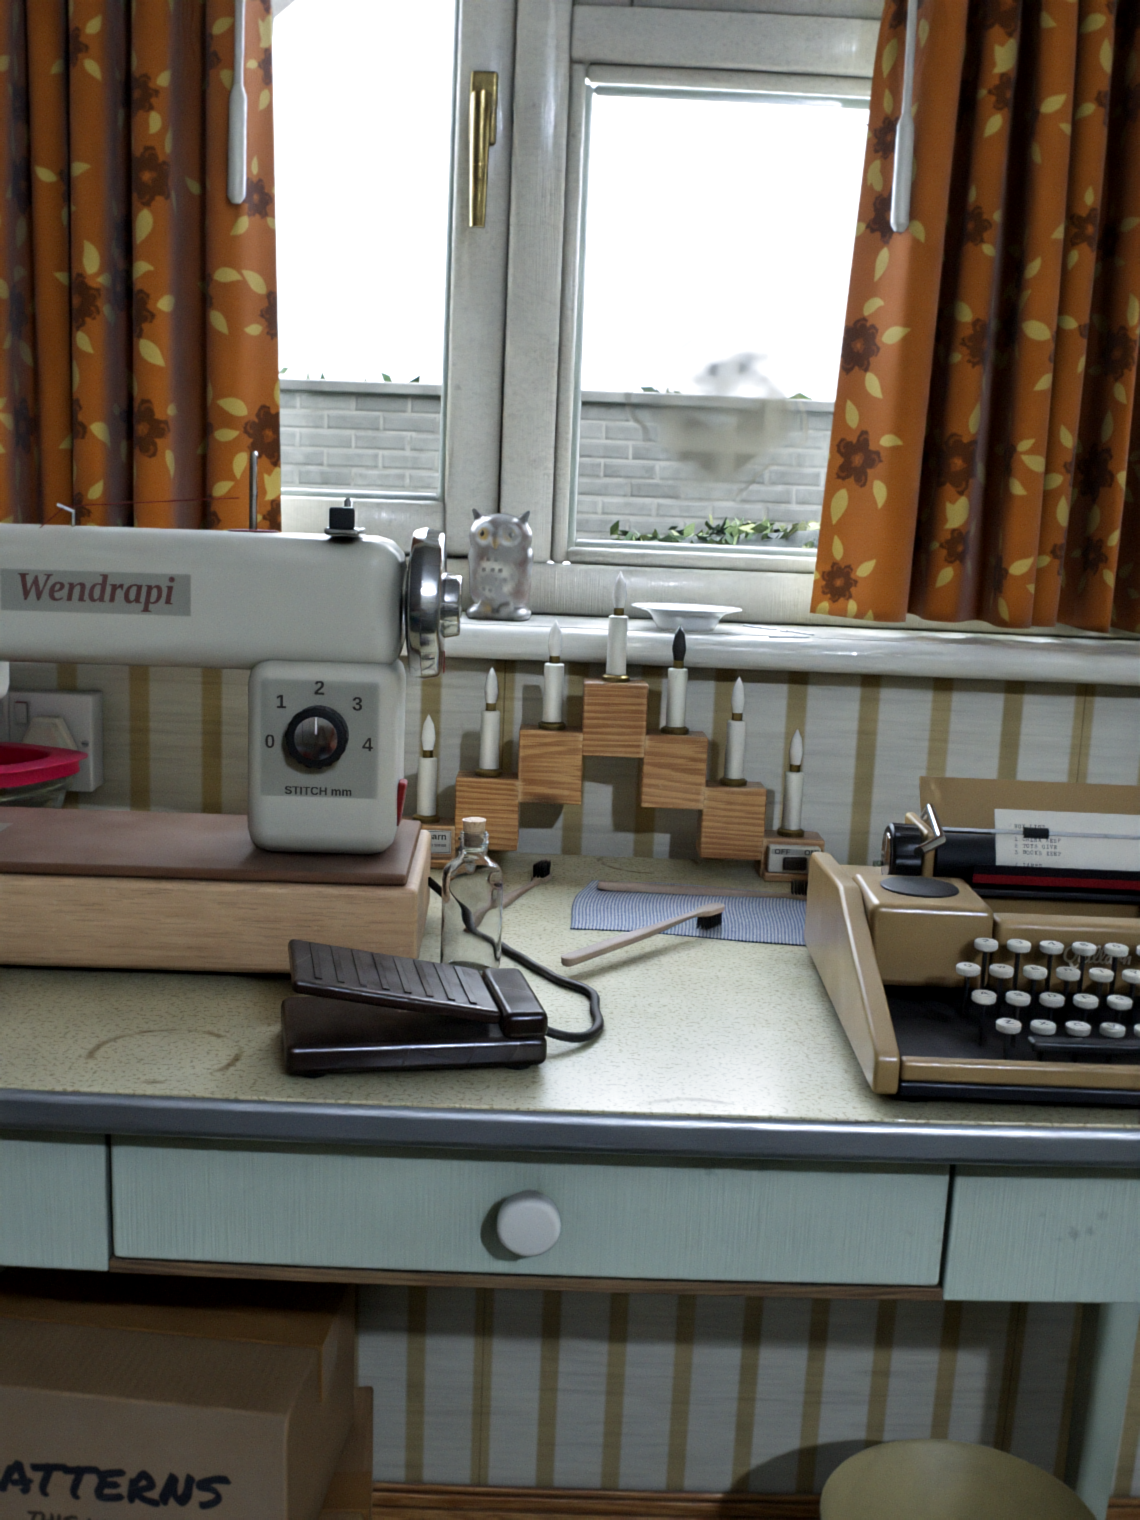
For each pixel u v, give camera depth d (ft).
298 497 4.700
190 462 4.503
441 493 4.764
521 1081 2.566
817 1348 4.660
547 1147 2.453
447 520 4.707
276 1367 3.473
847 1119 2.461
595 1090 2.539
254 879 3.007
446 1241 2.631
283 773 3.091
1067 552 4.609
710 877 4.096
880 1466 4.158
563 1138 2.449
